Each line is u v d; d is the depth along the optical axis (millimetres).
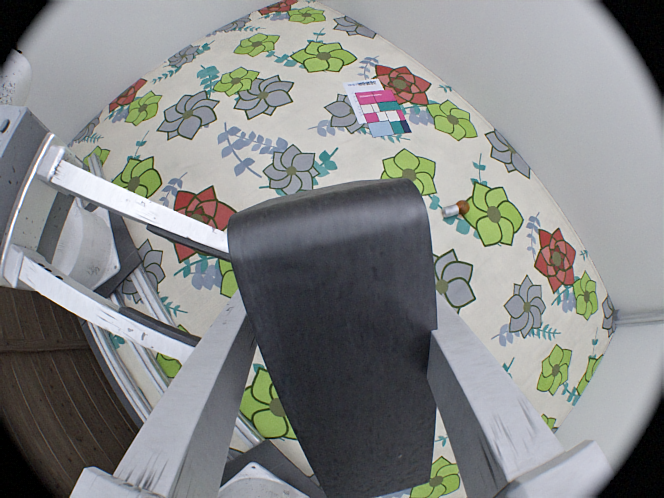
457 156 418
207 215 391
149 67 464
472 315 361
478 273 375
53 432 385
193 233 81
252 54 472
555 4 162
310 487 280
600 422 224
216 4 434
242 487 251
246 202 396
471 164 416
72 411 525
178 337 75
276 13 513
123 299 361
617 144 219
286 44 479
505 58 308
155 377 320
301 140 420
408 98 445
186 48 487
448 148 421
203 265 375
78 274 285
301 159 412
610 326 347
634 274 278
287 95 443
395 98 443
